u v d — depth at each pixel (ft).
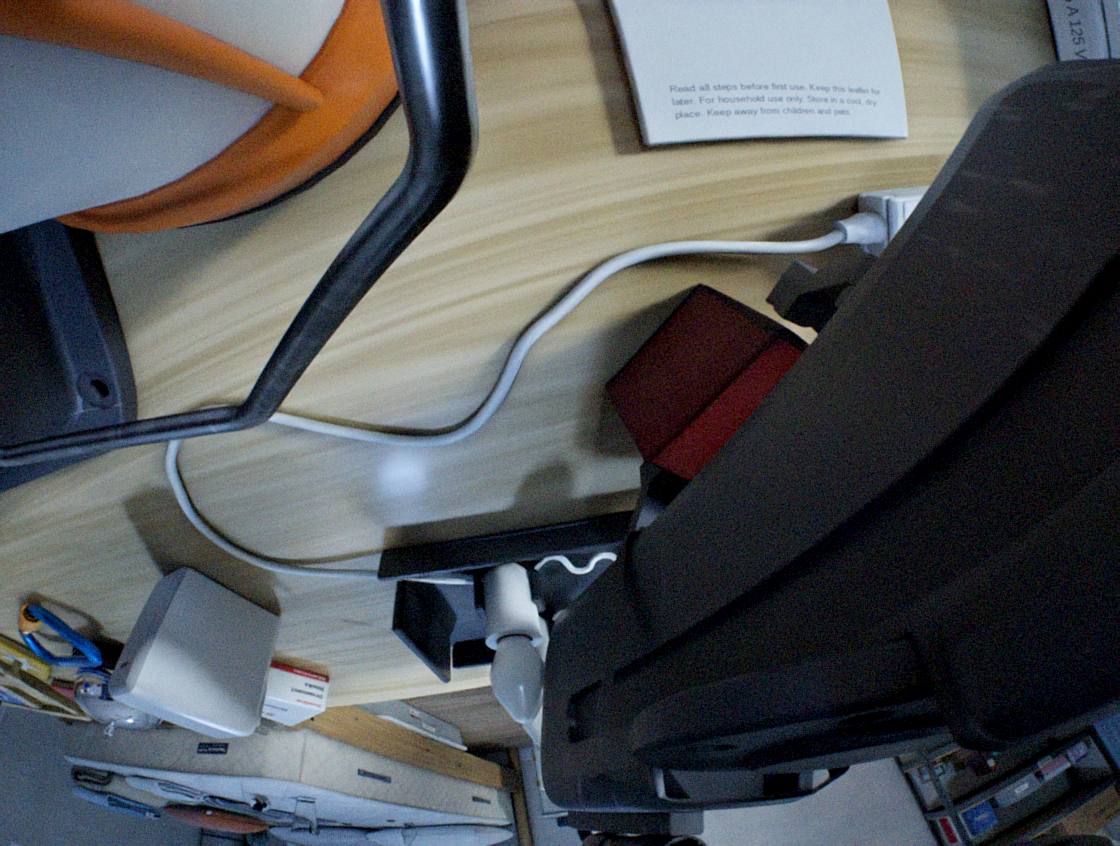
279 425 0.499
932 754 5.431
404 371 0.481
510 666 0.520
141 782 3.649
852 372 0.199
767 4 0.255
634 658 0.299
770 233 0.428
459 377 0.496
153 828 6.014
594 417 0.554
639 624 0.314
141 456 0.493
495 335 0.470
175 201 0.237
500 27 0.273
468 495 0.608
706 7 0.260
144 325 0.392
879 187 0.398
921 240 0.168
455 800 6.061
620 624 0.342
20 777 4.048
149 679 0.455
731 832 6.435
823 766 0.180
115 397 0.411
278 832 6.376
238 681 0.581
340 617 0.763
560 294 0.450
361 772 4.607
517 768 8.540
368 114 0.264
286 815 5.383
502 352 0.484
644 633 0.302
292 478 0.551
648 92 0.317
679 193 0.394
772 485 0.234
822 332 0.234
